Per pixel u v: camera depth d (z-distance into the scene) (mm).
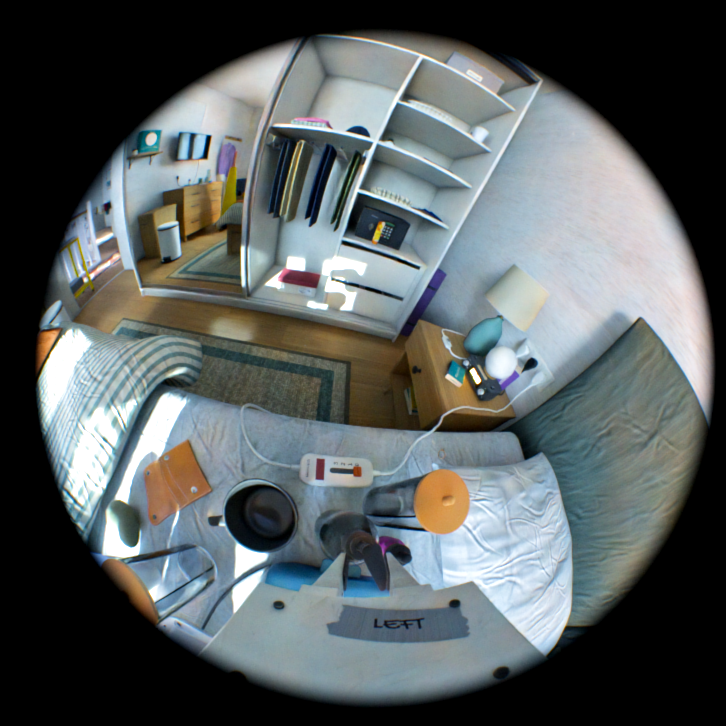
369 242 1046
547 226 505
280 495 236
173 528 122
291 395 934
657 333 143
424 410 636
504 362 533
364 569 201
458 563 183
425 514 144
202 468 209
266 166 609
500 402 645
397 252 1094
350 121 632
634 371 202
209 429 252
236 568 136
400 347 1496
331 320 1345
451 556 200
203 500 179
